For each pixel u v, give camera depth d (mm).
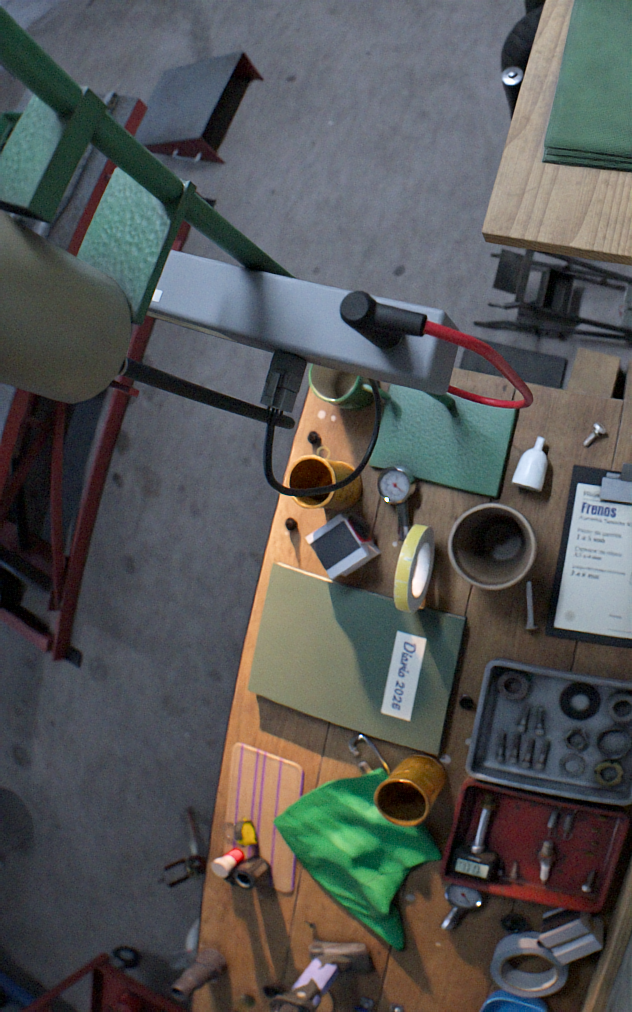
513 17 2402
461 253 1999
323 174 2163
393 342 347
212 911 560
